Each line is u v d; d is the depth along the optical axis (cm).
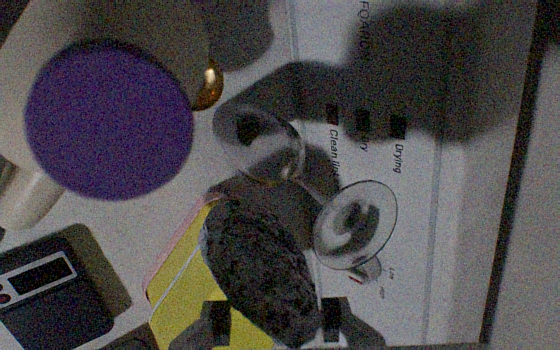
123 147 12.1
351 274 42.7
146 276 41.6
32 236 36.1
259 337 36.4
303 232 50.1
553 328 48.3
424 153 33.3
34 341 38.2
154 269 41.0
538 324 50.2
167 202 40.4
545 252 46.1
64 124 11.1
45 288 36.7
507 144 32.3
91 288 39.0
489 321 58.4
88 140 11.6
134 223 39.8
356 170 39.7
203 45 17.7
